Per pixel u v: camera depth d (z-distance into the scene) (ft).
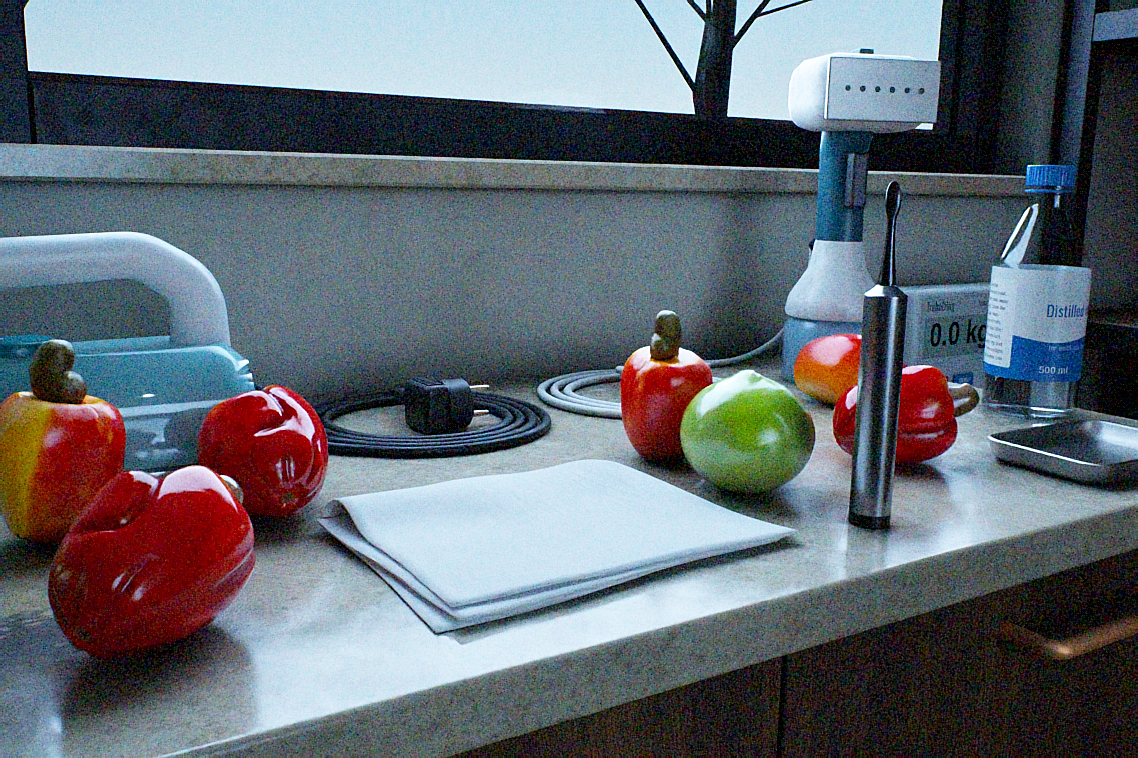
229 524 1.307
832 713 1.732
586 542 1.670
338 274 2.851
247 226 2.699
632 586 1.551
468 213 3.029
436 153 3.138
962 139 4.394
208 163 2.560
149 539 1.229
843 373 2.746
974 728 1.961
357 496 1.741
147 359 2.040
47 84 2.562
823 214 3.110
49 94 2.568
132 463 2.000
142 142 2.699
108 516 1.246
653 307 3.445
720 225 3.539
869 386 1.794
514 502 1.830
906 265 4.071
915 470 2.220
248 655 1.303
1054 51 4.339
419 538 1.667
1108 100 4.596
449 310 3.049
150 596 1.211
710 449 1.937
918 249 4.093
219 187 2.646
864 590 1.612
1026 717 2.051
